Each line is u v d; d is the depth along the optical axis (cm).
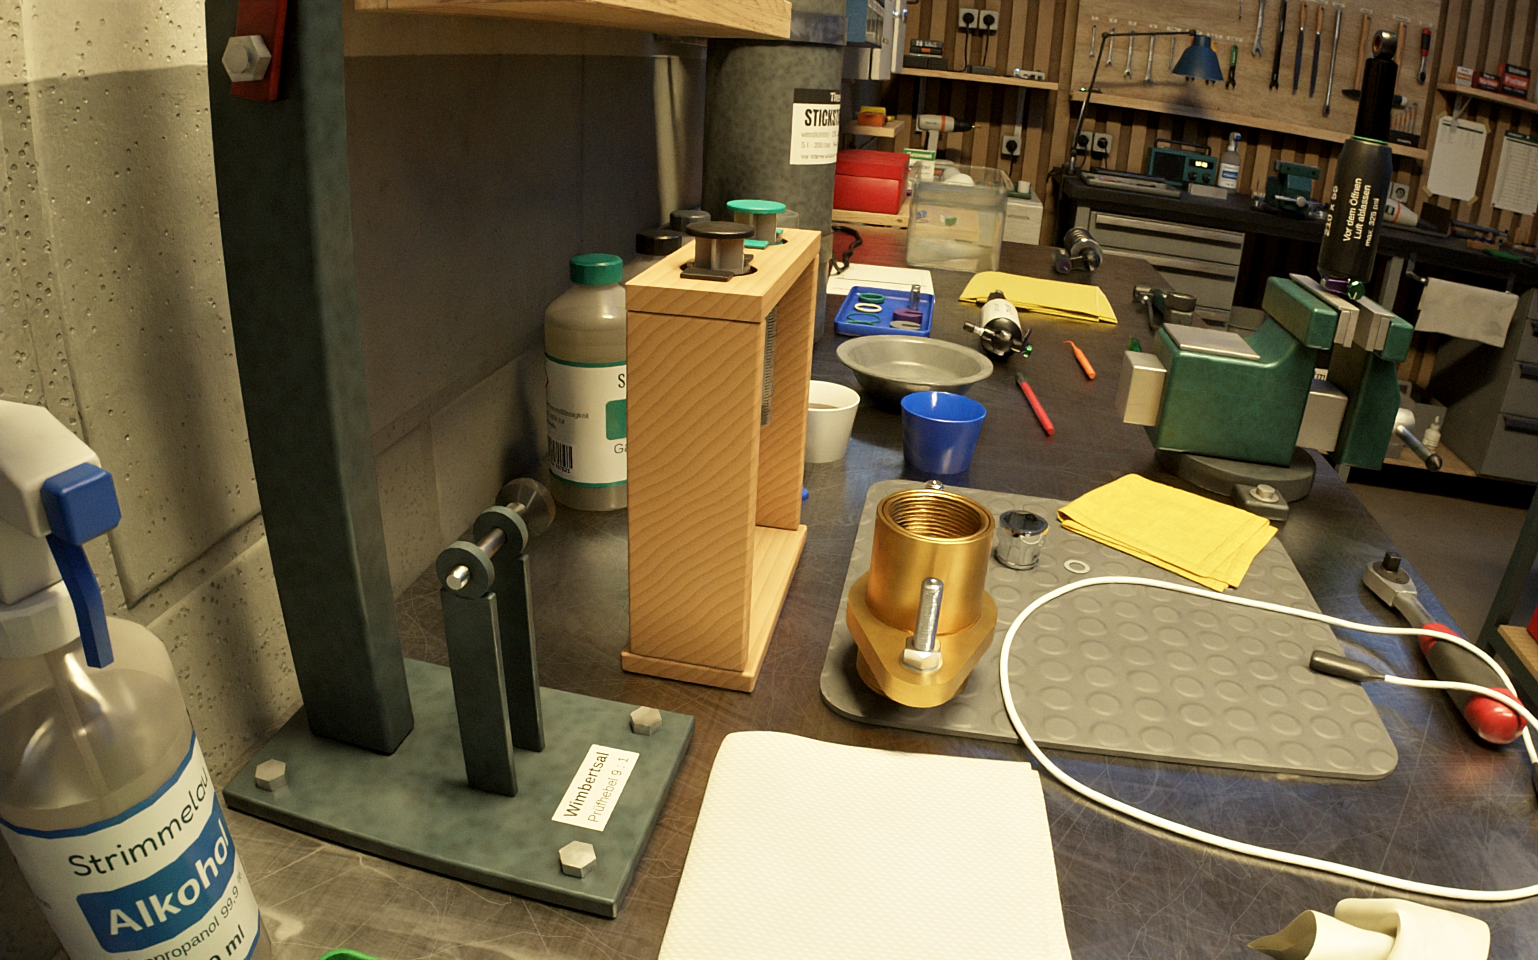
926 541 42.7
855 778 40.9
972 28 316.2
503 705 36.1
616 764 40.4
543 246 68.1
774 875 35.2
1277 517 68.3
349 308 32.8
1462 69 271.8
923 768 41.8
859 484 71.0
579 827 36.8
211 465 36.7
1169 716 45.8
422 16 46.8
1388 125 63.4
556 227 69.9
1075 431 83.9
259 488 35.0
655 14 45.6
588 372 60.3
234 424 37.9
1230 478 71.7
